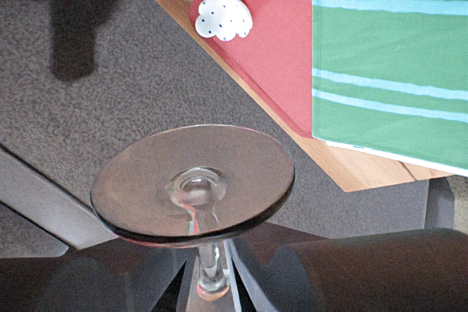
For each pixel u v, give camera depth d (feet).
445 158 0.873
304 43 0.804
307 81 0.893
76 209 1.183
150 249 0.185
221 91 1.595
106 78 1.269
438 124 0.800
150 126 1.332
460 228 4.110
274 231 0.216
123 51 1.338
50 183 1.108
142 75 1.364
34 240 1.388
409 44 0.672
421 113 0.791
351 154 1.057
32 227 1.395
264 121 1.718
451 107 0.743
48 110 1.120
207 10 0.822
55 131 1.118
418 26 0.636
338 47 0.754
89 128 1.187
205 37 0.938
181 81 1.472
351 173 1.133
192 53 1.545
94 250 0.185
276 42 0.840
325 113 0.941
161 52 1.445
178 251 0.238
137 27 1.403
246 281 0.194
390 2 0.626
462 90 0.695
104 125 1.222
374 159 1.025
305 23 0.760
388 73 0.745
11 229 1.343
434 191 2.901
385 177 1.067
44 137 1.103
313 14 0.729
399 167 1.001
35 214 1.248
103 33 1.305
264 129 1.704
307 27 0.766
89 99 1.212
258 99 1.059
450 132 0.803
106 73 1.274
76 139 1.152
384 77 0.758
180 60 1.495
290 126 1.071
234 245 0.242
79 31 1.249
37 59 1.137
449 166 0.888
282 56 0.866
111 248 0.189
